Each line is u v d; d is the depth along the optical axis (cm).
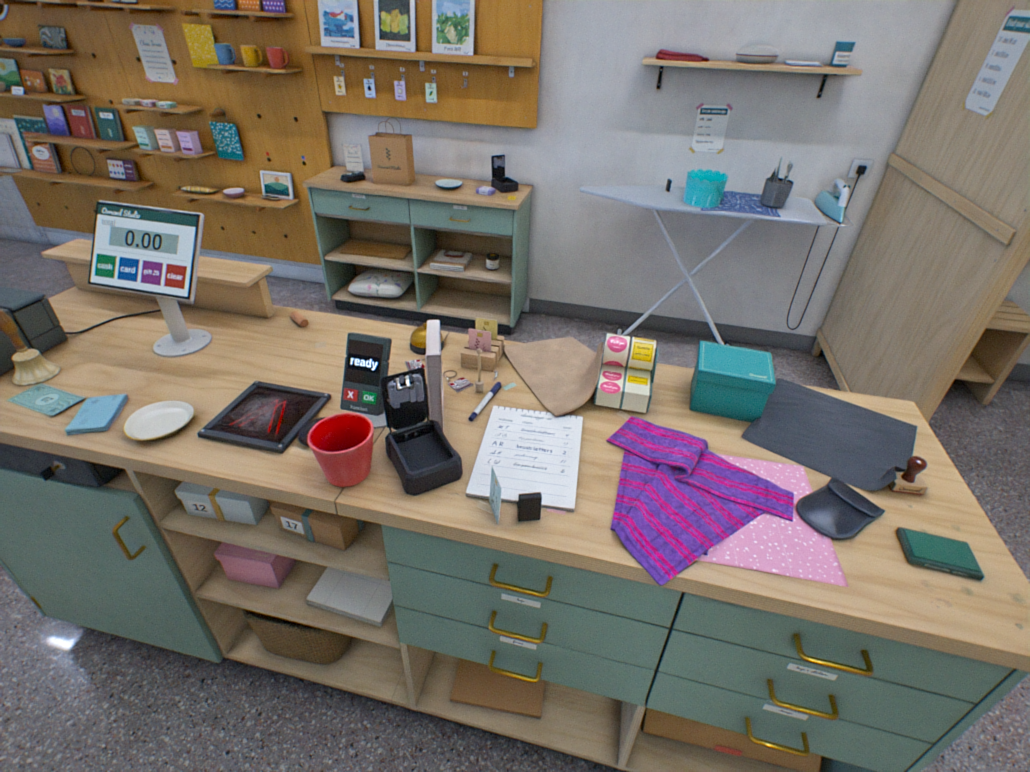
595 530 88.6
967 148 195.9
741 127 261.3
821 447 107.3
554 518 90.4
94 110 332.0
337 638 143.9
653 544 85.4
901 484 96.9
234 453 100.8
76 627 166.5
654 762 132.0
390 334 138.2
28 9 307.3
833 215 243.3
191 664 158.2
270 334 136.3
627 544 85.4
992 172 179.9
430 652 146.2
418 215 286.5
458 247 329.7
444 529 89.2
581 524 89.5
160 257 116.0
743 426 112.1
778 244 286.7
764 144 263.0
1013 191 168.5
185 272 114.9
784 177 243.0
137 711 147.8
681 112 263.7
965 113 200.9
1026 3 178.3
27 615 169.3
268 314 142.5
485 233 285.3
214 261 141.9
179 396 114.4
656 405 117.0
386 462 100.0
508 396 118.0
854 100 245.6
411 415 101.6
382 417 109.6
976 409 273.2
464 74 271.8
